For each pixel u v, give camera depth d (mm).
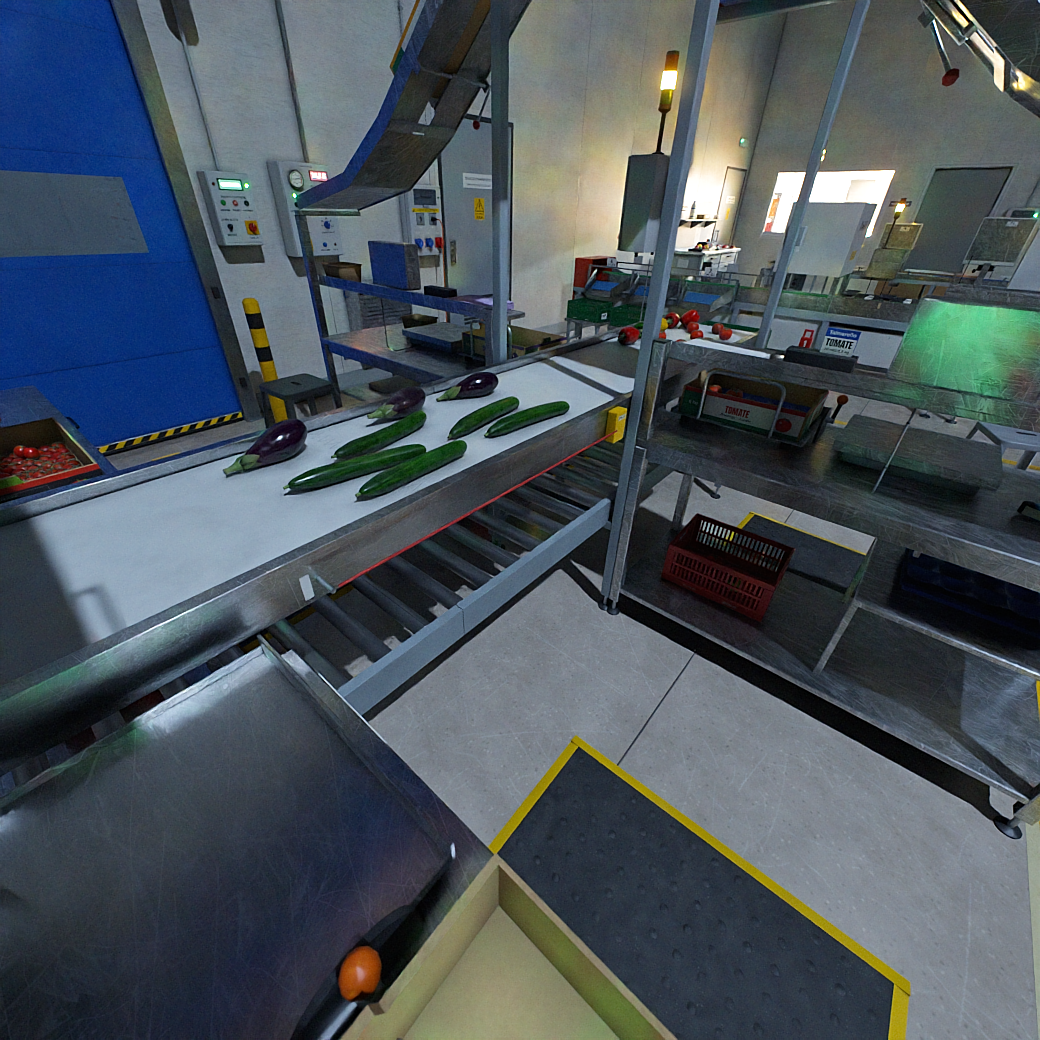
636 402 1525
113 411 3027
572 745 1504
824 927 1138
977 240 5202
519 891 398
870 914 1168
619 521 1772
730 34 6859
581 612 2005
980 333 1015
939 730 1423
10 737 581
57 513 941
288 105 3196
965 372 1054
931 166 7527
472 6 1495
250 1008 421
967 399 1046
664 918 1141
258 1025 413
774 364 1261
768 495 1387
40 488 1002
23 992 428
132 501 985
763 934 1122
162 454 3130
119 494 1006
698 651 1844
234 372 3426
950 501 1271
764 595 1714
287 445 1122
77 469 1036
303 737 632
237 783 581
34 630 690
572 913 1144
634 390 1512
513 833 1286
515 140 4695
